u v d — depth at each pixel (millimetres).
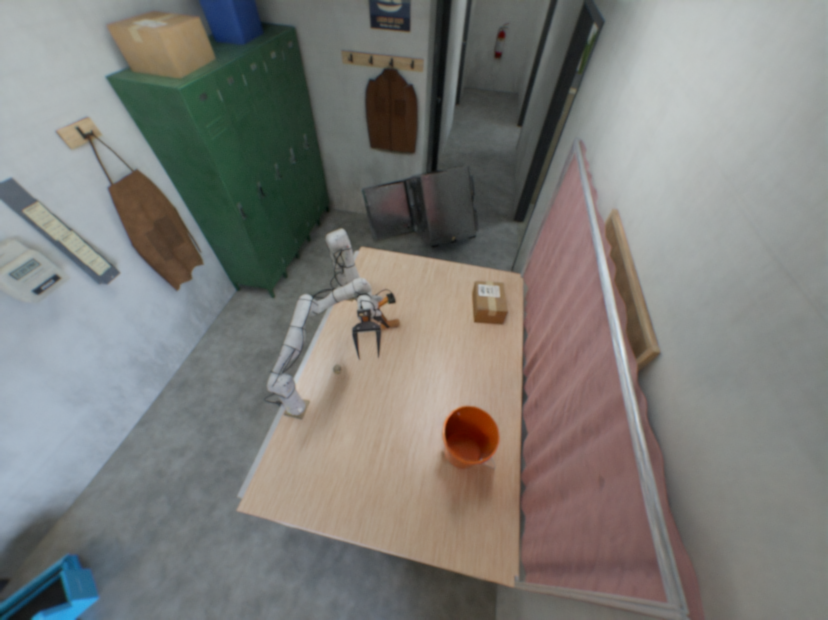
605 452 922
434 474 1619
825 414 516
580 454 1070
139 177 2117
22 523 1972
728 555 622
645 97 1274
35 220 1722
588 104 1972
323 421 1768
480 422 1605
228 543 2077
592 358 1139
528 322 2130
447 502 1544
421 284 2404
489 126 5986
